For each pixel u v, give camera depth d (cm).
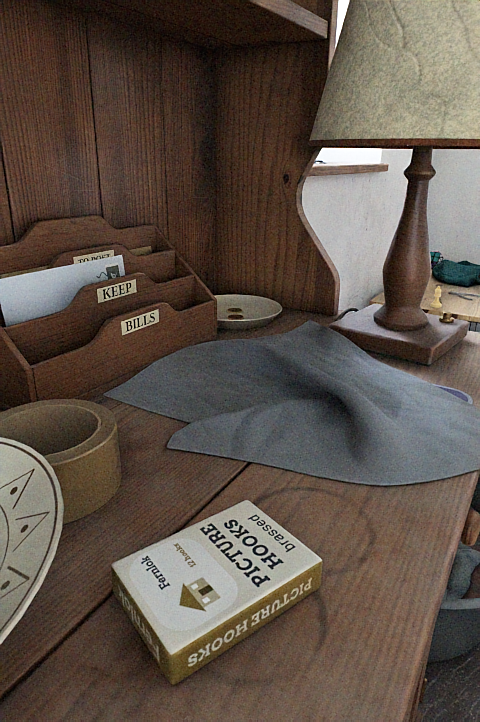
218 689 24.0
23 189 53.8
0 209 52.0
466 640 115.3
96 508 35.8
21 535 27.4
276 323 76.3
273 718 22.8
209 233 84.3
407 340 62.0
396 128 49.6
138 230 66.2
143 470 40.5
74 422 40.7
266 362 57.1
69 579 30.1
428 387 54.7
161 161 71.0
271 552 29.2
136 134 66.0
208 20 59.1
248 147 78.4
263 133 76.5
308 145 60.2
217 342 64.4
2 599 23.9
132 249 65.8
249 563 28.4
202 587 26.8
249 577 27.5
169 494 37.7
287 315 80.2
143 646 26.1
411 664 25.3
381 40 50.0
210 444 43.5
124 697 23.6
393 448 41.0
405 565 31.4
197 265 83.3
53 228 55.5
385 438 41.5
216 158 81.8
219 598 26.1
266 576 27.5
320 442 44.4
